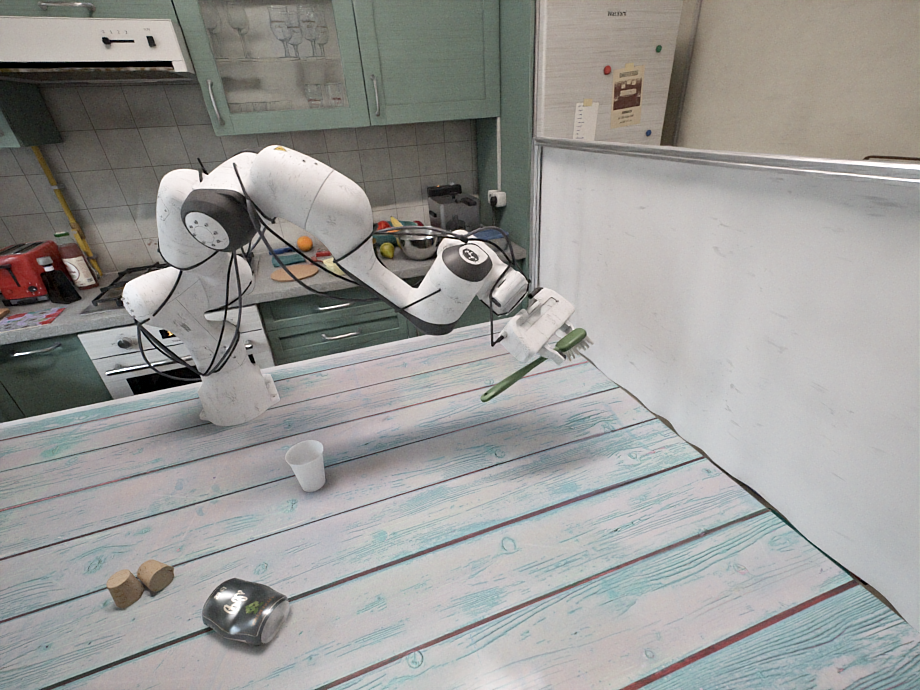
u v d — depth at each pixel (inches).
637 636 23.78
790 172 23.64
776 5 64.43
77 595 27.90
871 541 24.88
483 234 79.79
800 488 28.20
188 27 60.55
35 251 68.32
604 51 66.84
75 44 54.04
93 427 43.11
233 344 39.88
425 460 36.28
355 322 77.26
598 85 68.82
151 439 40.92
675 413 37.62
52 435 42.41
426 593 26.44
